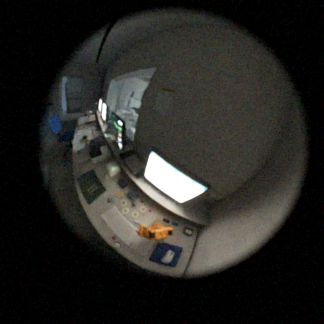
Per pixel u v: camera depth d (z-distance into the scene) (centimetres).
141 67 40.7
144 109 53.2
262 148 20.7
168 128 48.2
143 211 32.6
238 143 29.8
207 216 34.0
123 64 49.9
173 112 43.2
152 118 52.0
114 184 39.1
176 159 52.7
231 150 33.0
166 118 46.7
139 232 12.6
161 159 33.1
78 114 114.8
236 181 34.3
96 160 39.7
